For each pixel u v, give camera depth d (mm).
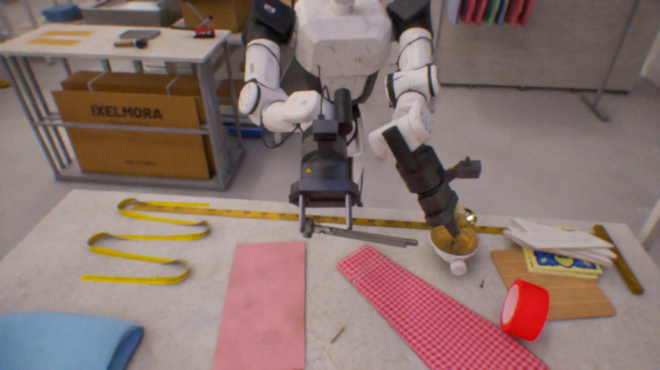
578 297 923
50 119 2554
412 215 1154
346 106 788
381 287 940
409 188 876
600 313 889
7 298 917
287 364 792
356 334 850
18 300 913
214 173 2737
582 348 827
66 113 2511
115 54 2185
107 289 939
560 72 3845
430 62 1099
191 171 2660
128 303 909
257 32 1092
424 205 869
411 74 1032
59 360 749
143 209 1166
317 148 736
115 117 2495
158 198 1208
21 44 2308
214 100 2453
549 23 3605
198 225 1115
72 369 724
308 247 1051
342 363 799
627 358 810
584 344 834
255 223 1123
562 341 840
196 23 2763
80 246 1049
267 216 1145
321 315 886
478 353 809
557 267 972
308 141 758
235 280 957
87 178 2717
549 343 836
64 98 2456
